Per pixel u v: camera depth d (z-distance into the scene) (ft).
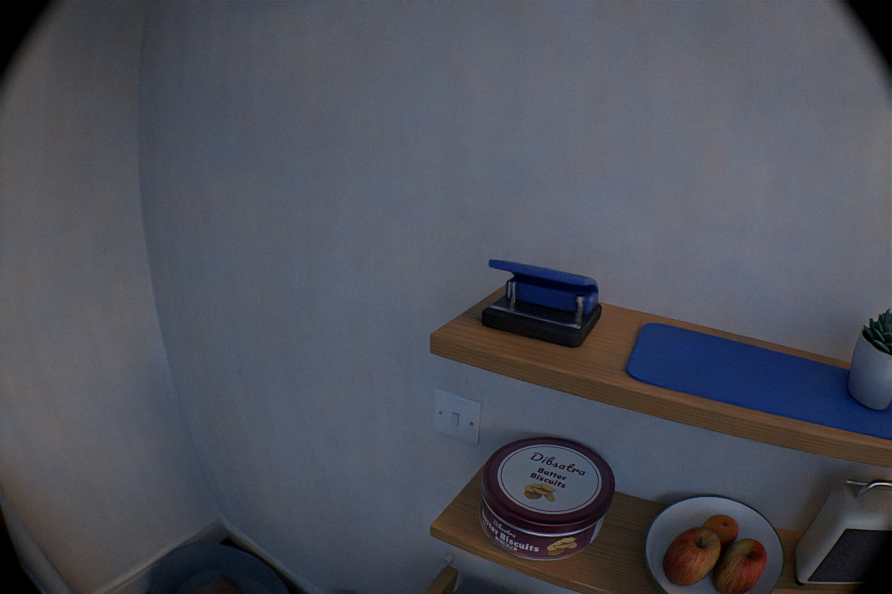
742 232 1.511
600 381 1.328
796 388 1.192
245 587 4.921
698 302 1.694
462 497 2.156
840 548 1.107
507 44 1.760
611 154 1.706
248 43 2.542
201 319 3.851
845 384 1.174
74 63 2.750
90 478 3.763
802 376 1.260
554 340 1.542
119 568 4.024
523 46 1.729
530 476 1.944
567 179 1.838
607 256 1.852
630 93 1.578
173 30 2.995
